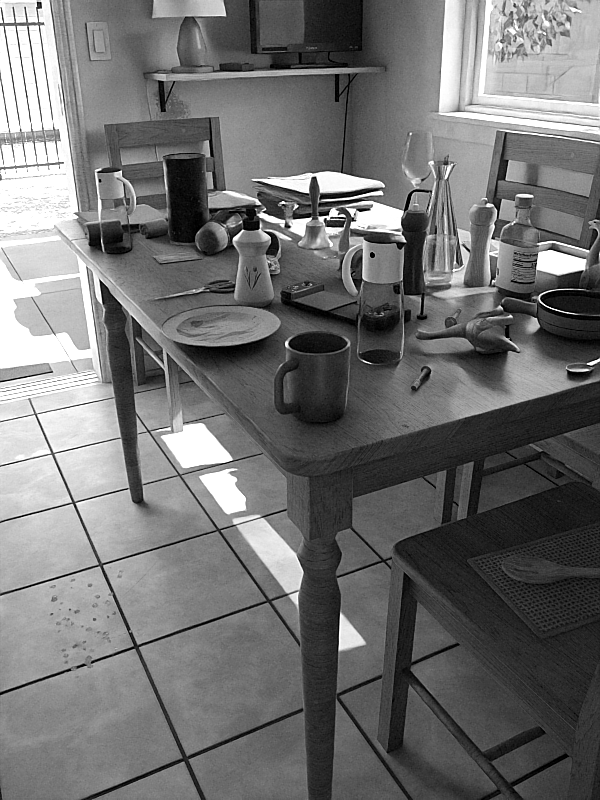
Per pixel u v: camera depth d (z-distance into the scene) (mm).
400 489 2187
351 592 1785
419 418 962
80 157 2539
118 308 1891
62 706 1490
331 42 2644
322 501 952
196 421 2598
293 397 951
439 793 1304
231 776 1342
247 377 1087
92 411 2682
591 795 894
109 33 2441
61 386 2875
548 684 940
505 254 1364
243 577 1842
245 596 1779
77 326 3487
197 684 1537
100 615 1727
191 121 2607
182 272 1584
